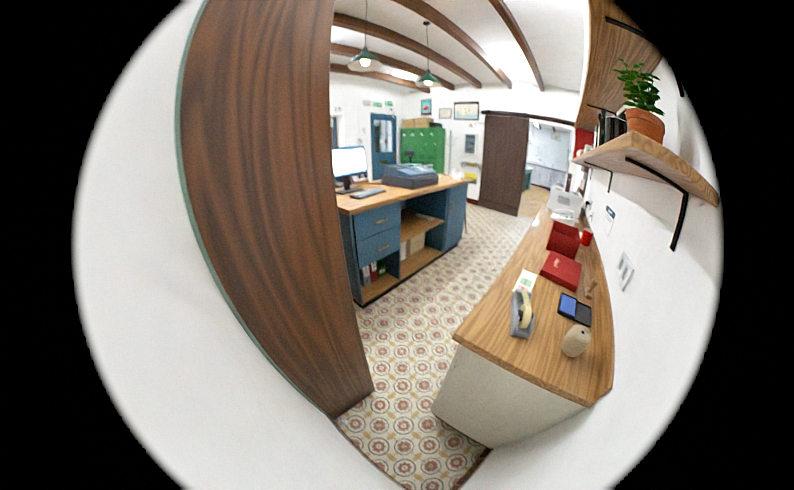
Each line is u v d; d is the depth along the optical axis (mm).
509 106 3018
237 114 240
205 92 166
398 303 1793
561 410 281
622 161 234
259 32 165
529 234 1004
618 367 197
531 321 428
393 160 5233
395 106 4503
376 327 1543
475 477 408
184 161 195
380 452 681
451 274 2169
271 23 167
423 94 4233
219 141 236
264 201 353
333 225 504
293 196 398
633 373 129
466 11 916
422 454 666
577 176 2437
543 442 276
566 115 2273
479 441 625
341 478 180
